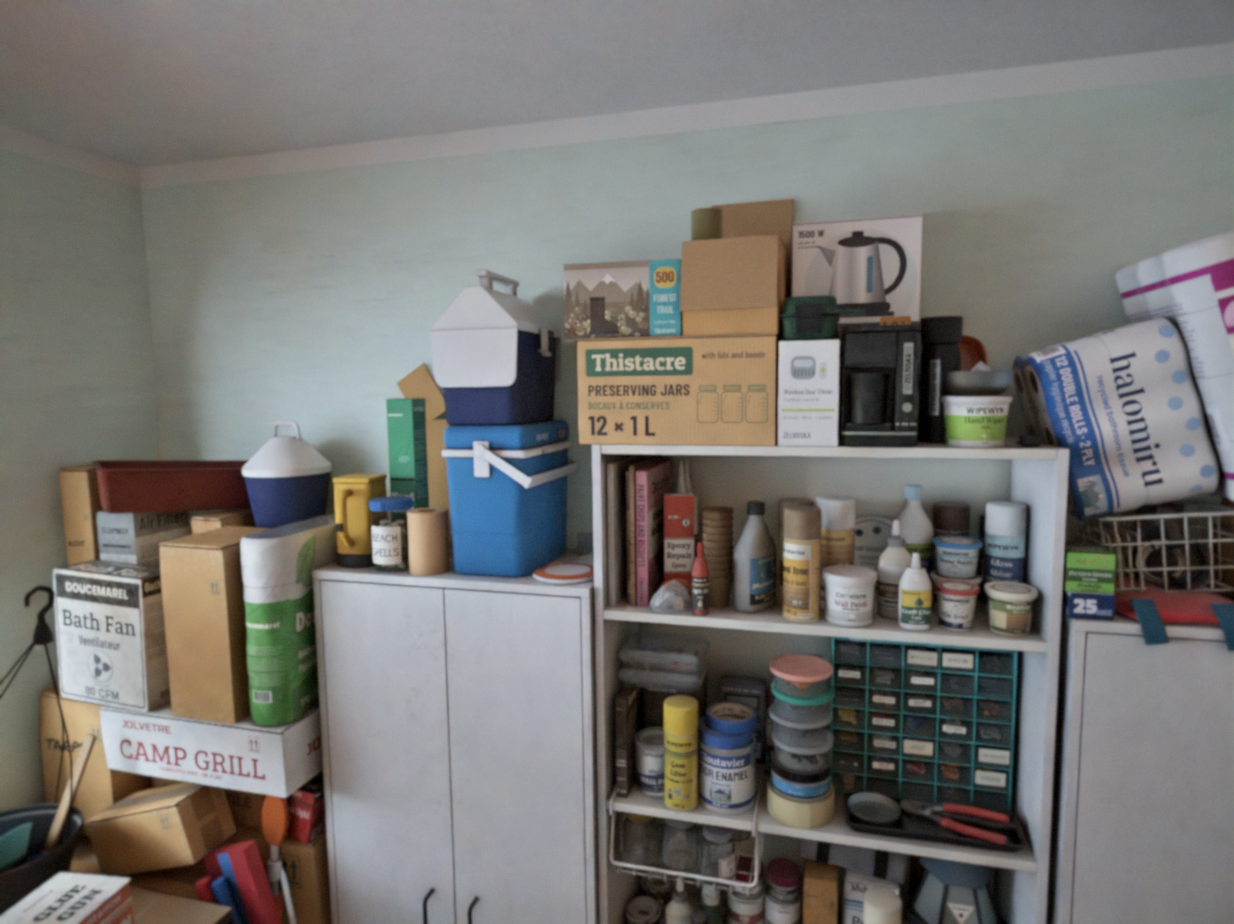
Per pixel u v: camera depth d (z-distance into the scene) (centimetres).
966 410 117.1
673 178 153.8
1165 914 114.4
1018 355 130.1
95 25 116.0
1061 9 114.4
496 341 137.6
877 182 143.4
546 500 150.2
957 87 138.1
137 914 142.6
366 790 152.4
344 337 178.5
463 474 142.3
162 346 193.4
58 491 171.0
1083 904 117.4
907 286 126.9
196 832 150.3
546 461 149.2
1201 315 107.4
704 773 136.9
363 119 157.6
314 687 154.7
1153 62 129.6
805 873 143.0
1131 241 133.1
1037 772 121.1
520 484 139.9
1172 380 112.7
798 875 144.6
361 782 152.5
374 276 174.7
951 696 139.1
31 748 166.1
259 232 182.0
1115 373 114.4
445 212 168.2
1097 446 116.0
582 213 159.7
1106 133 132.5
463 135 165.2
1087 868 116.7
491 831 145.3
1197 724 110.6
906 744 137.1
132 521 164.8
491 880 146.5
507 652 140.4
